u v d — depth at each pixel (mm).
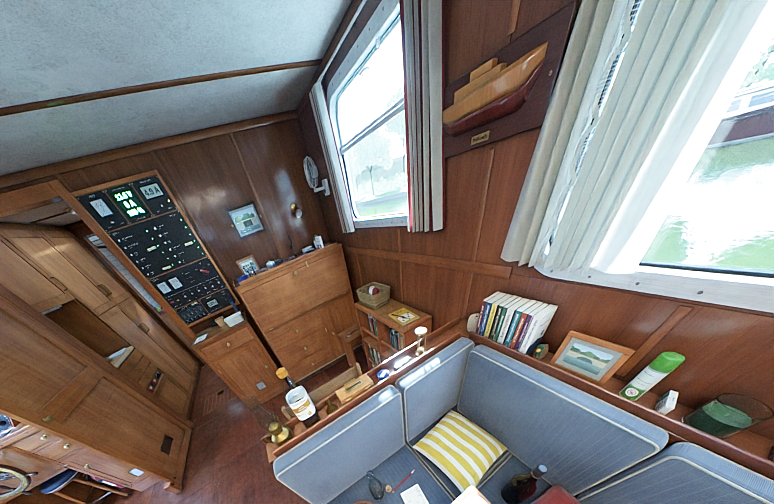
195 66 822
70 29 558
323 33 875
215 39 739
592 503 689
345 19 822
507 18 479
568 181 512
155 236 1391
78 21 547
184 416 2411
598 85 405
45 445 1321
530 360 731
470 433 950
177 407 2378
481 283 888
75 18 539
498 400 860
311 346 2207
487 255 807
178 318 1751
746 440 442
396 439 1003
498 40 509
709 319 436
